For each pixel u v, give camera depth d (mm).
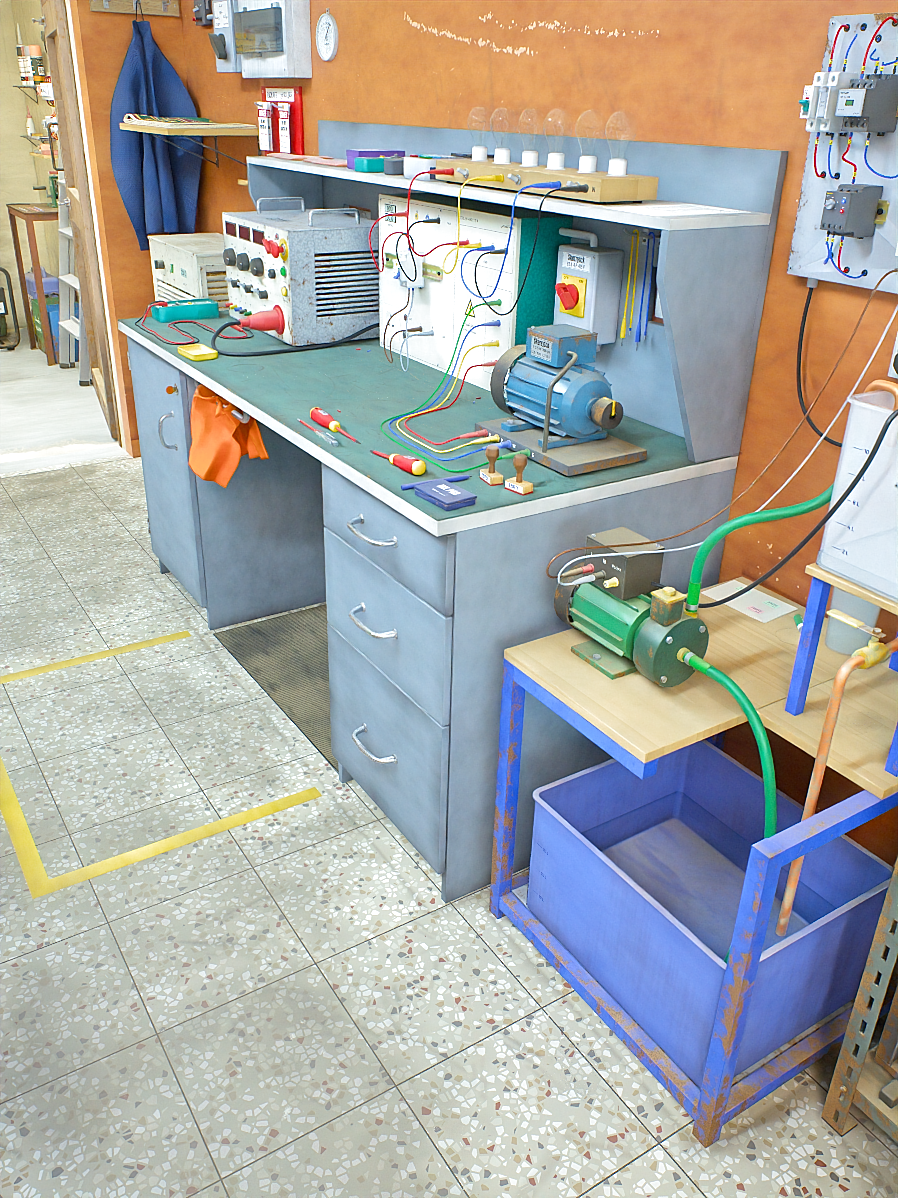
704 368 1788
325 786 2319
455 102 2457
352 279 2653
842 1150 1538
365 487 1786
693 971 1501
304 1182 1473
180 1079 1622
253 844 2134
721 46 1763
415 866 2085
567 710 1588
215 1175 1480
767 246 1753
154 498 3115
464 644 1735
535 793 1783
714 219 1661
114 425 4545
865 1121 1583
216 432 2539
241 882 2031
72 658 2815
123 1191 1455
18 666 2770
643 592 1608
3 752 2410
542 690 1637
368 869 2073
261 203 3015
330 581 2074
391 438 1959
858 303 1648
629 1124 1569
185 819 2203
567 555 1787
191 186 3942
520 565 1733
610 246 2080
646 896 1557
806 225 1659
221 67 3350
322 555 3091
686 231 1639
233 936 1900
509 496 1696
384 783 2070
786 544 1889
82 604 3112
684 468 1864
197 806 2244
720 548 2018
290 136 3225
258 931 1913
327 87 2976
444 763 1830
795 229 1679
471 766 1870
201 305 2944
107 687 2683
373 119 2797
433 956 1867
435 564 1676
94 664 2789
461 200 2423
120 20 3689
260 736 2494
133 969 1823
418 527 1697
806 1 1606
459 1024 1731
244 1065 1648
